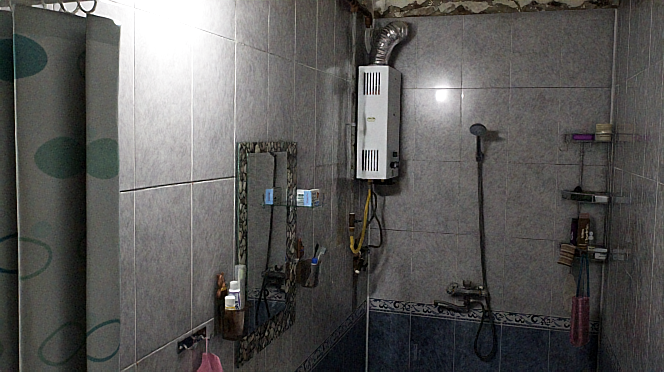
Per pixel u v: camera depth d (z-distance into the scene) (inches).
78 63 36.54
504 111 129.80
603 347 121.78
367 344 142.64
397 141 134.23
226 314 69.83
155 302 58.89
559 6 125.30
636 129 95.75
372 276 141.16
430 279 137.18
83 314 38.10
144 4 55.28
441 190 135.00
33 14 33.82
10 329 35.91
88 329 36.50
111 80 37.10
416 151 136.03
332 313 115.51
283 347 91.79
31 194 34.18
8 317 35.79
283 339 91.66
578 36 124.37
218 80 69.20
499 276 132.59
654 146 82.05
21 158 33.80
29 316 34.63
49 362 35.61
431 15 133.19
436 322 137.48
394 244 139.06
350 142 122.80
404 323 139.70
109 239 37.55
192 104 64.04
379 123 124.04
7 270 35.59
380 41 127.05
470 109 131.89
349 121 121.52
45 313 35.19
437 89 133.67
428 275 137.25
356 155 126.17
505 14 128.32
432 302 137.43
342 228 119.69
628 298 96.64
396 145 133.35
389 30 126.76
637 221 91.90
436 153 134.75
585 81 124.60
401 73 135.77
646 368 81.18
